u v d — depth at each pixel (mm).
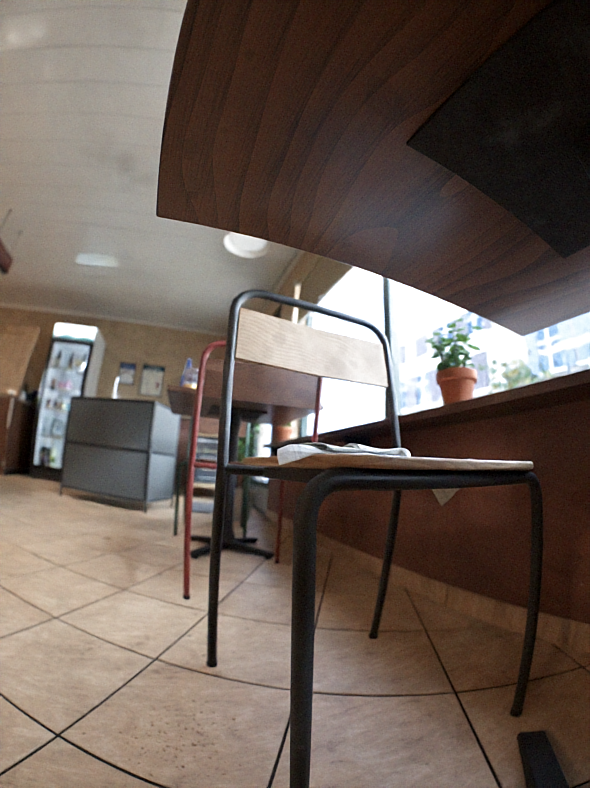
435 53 144
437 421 975
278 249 2896
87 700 328
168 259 3021
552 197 249
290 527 2269
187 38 137
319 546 1815
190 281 3457
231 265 3163
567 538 593
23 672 323
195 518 2421
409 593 1037
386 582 722
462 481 352
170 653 555
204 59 158
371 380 811
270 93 194
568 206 253
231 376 640
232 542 1549
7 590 589
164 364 4504
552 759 184
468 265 409
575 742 215
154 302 3927
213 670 521
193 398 1424
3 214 1947
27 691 283
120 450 2422
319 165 274
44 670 357
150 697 390
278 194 316
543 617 582
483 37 120
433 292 492
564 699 326
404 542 1156
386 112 207
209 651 536
